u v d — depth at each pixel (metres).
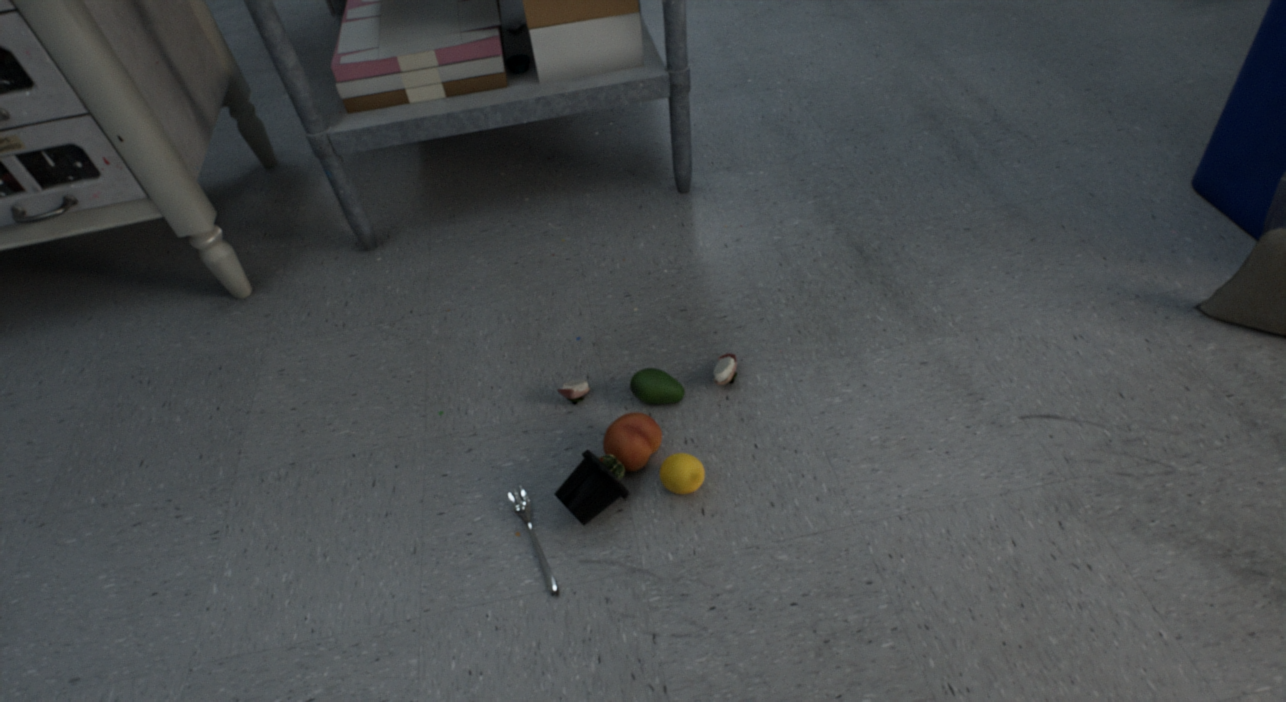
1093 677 0.842
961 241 1.374
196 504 1.123
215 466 1.170
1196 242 1.315
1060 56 1.807
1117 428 1.066
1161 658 0.850
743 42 2.014
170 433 1.226
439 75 1.334
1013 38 1.891
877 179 1.530
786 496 1.039
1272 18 1.179
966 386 1.143
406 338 1.332
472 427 1.176
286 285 1.468
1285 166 1.215
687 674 0.886
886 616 0.911
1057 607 0.900
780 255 1.394
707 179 1.586
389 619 0.968
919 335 1.224
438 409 1.209
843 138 1.647
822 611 0.923
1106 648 0.862
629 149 1.696
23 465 1.208
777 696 0.859
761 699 0.859
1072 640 0.872
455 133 1.360
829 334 1.244
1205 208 1.375
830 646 0.893
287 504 1.107
